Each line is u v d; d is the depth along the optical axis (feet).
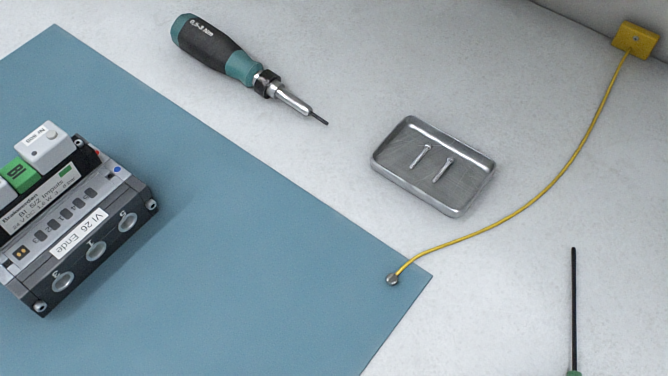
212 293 1.599
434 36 2.131
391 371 1.493
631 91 1.989
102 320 1.560
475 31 2.144
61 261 1.501
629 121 1.920
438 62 2.063
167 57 2.079
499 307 1.582
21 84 2.005
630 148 1.862
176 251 1.667
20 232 1.545
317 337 1.533
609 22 2.102
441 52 2.088
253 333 1.540
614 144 1.871
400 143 1.867
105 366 1.495
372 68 2.048
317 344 1.524
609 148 1.862
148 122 1.915
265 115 1.938
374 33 2.140
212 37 1.964
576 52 2.087
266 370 1.488
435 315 1.571
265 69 2.047
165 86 2.007
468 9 2.207
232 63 1.950
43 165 1.489
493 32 2.141
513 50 2.093
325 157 1.847
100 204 1.590
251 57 2.078
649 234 1.699
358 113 1.941
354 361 1.500
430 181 1.790
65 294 1.584
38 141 1.489
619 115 1.934
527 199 1.763
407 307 1.576
